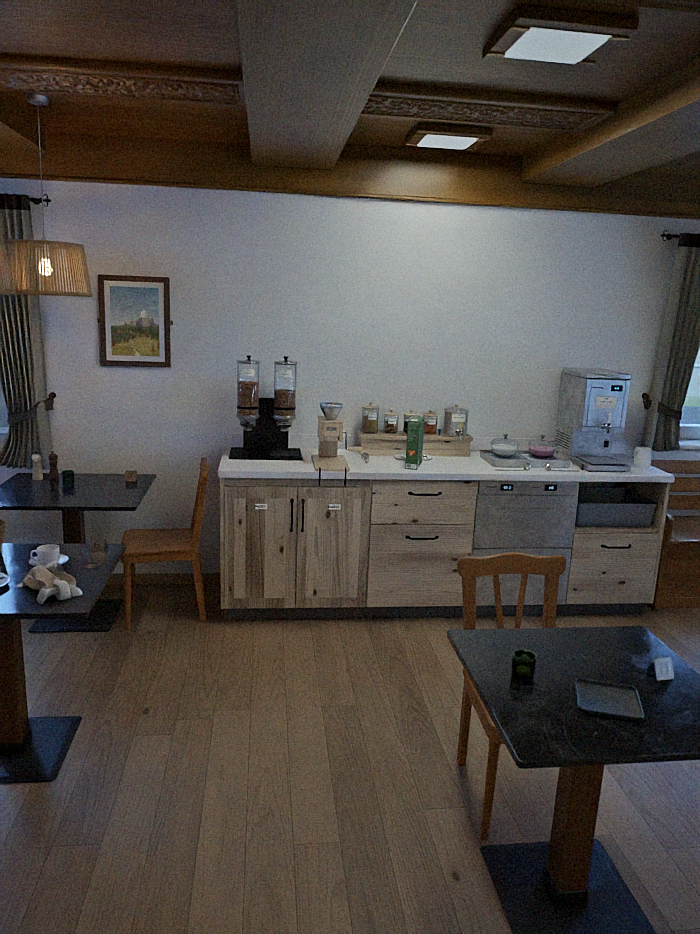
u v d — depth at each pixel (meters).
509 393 4.489
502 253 4.283
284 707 3.181
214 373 4.244
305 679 3.427
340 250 4.168
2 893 2.116
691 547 4.356
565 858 2.117
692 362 4.477
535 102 2.962
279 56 2.194
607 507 4.122
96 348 4.131
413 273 4.248
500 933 2.055
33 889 2.137
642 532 4.350
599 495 4.501
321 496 3.854
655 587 4.366
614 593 4.205
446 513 3.962
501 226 4.246
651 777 2.789
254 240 4.098
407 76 2.787
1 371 4.009
